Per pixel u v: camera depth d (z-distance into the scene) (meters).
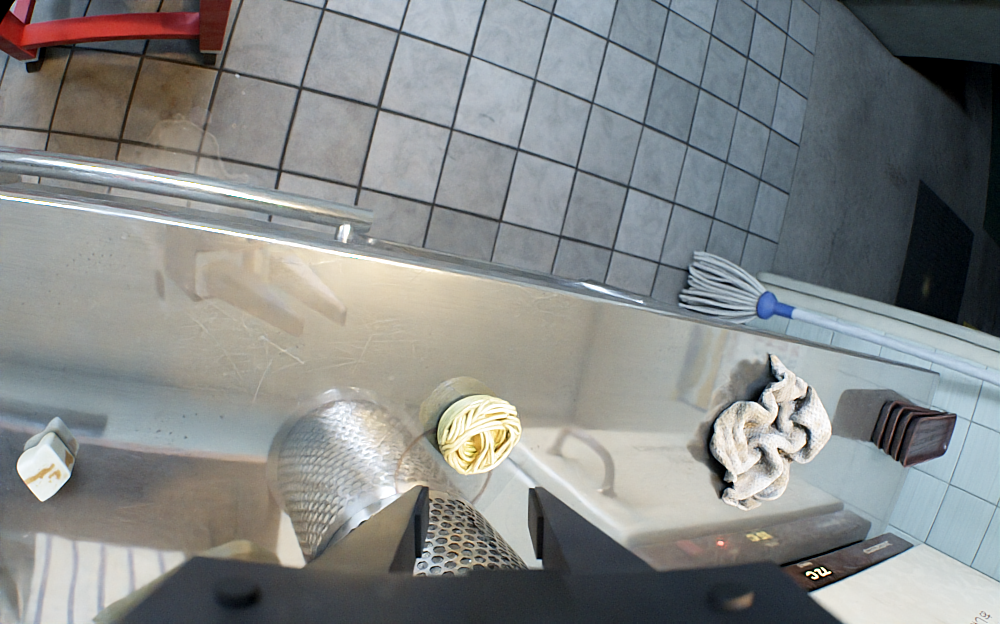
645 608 0.071
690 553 0.498
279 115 1.011
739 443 0.461
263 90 0.985
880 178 1.977
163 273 0.254
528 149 1.270
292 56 0.992
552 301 0.363
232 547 0.301
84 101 0.819
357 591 0.073
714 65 1.462
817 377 0.529
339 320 0.303
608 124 1.350
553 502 0.186
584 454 0.406
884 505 0.712
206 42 0.780
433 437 0.346
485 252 1.281
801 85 1.646
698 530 0.495
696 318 0.429
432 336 0.331
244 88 0.967
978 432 1.083
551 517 0.168
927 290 2.384
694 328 0.428
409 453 0.341
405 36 1.083
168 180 0.429
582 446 0.403
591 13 1.257
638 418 0.422
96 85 0.823
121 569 0.269
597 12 1.263
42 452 0.222
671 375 0.428
